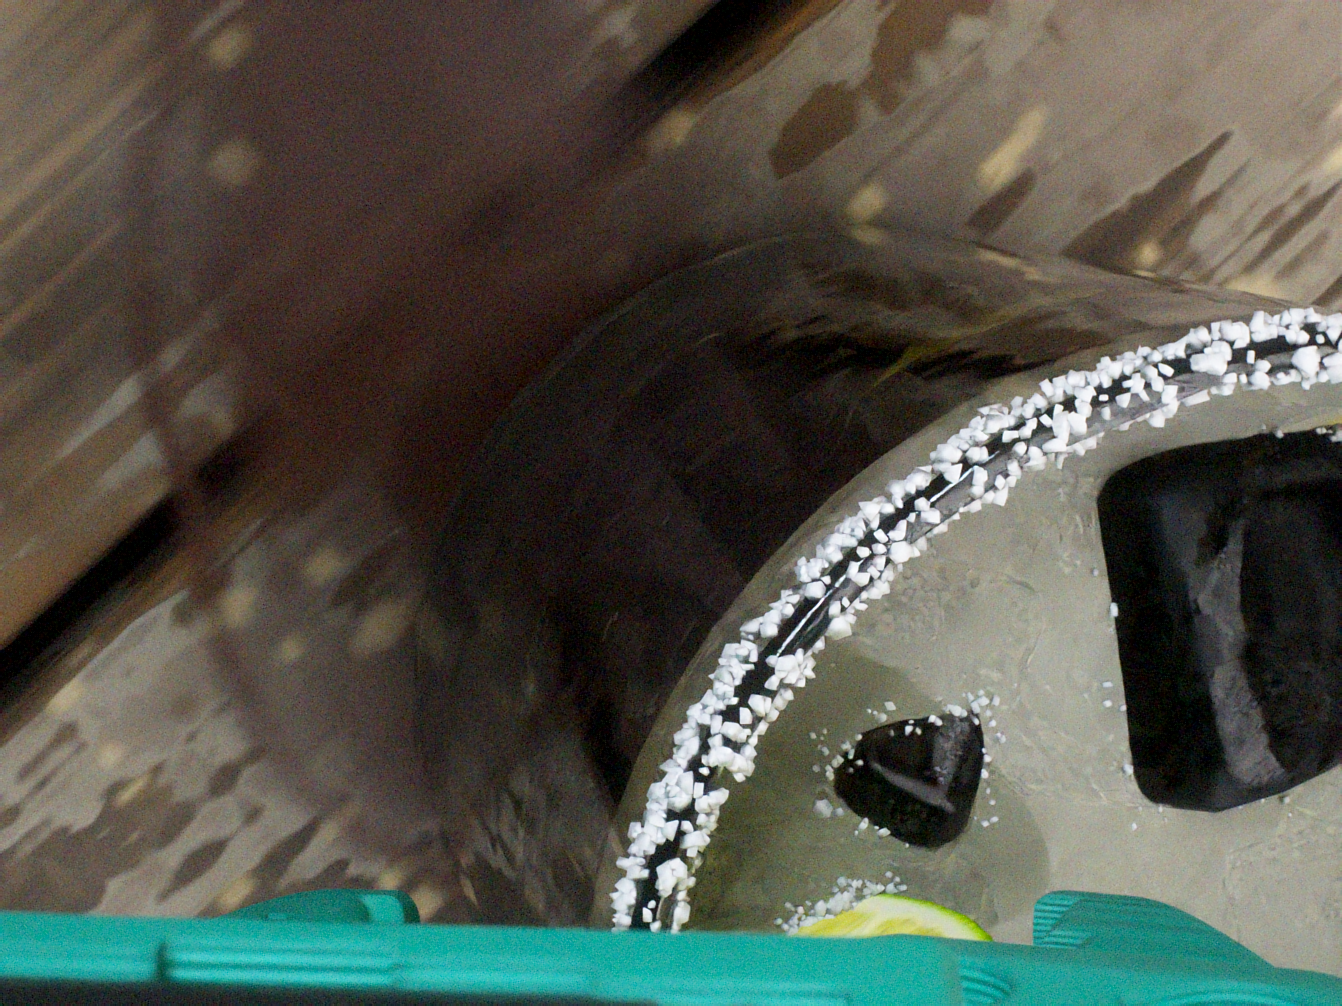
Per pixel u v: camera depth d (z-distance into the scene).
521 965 0.066
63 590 0.256
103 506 0.253
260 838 0.261
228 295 0.252
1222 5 0.266
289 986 0.066
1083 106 0.265
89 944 0.067
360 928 0.068
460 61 0.252
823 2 0.259
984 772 0.180
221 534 0.257
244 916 0.159
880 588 0.163
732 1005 0.065
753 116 0.259
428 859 0.264
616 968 0.066
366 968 0.067
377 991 0.066
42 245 0.248
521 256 0.256
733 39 0.261
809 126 0.260
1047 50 0.264
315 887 0.263
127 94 0.248
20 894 0.258
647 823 0.163
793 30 0.259
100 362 0.251
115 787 0.258
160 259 0.251
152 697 0.257
